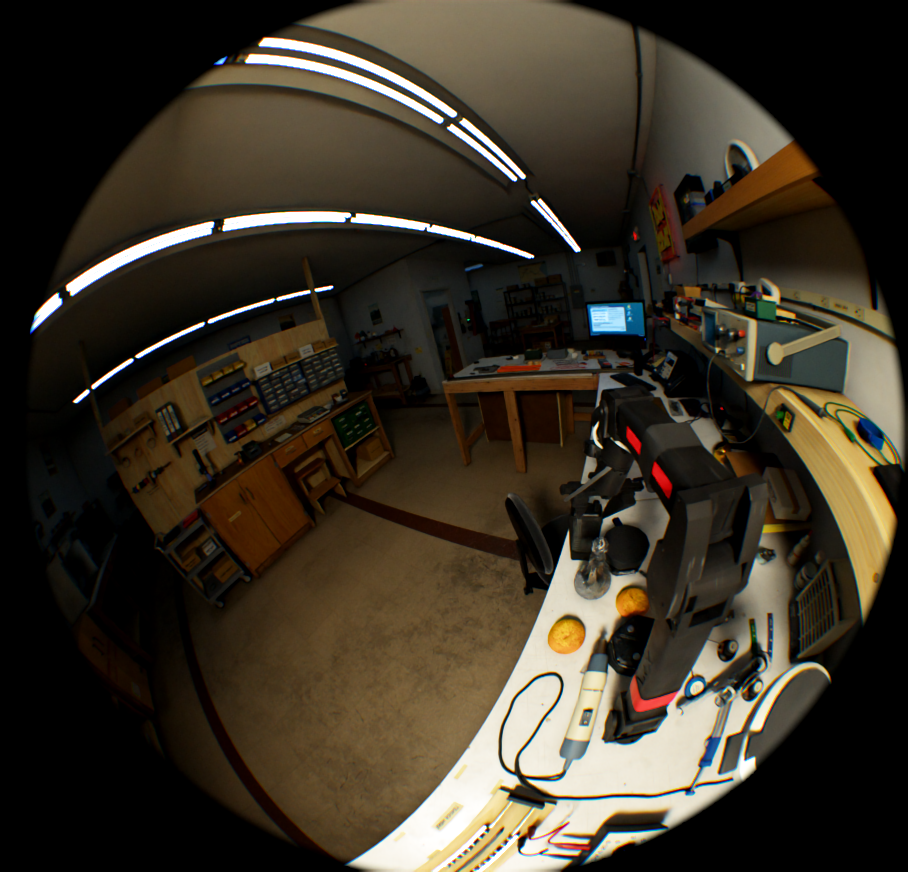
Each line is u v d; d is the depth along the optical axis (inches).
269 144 19.99
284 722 25.10
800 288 8.32
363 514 93.02
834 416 4.62
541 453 102.35
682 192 26.68
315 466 98.80
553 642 14.81
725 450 23.84
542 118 31.08
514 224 129.38
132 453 39.87
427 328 189.15
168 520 51.02
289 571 70.69
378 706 32.73
